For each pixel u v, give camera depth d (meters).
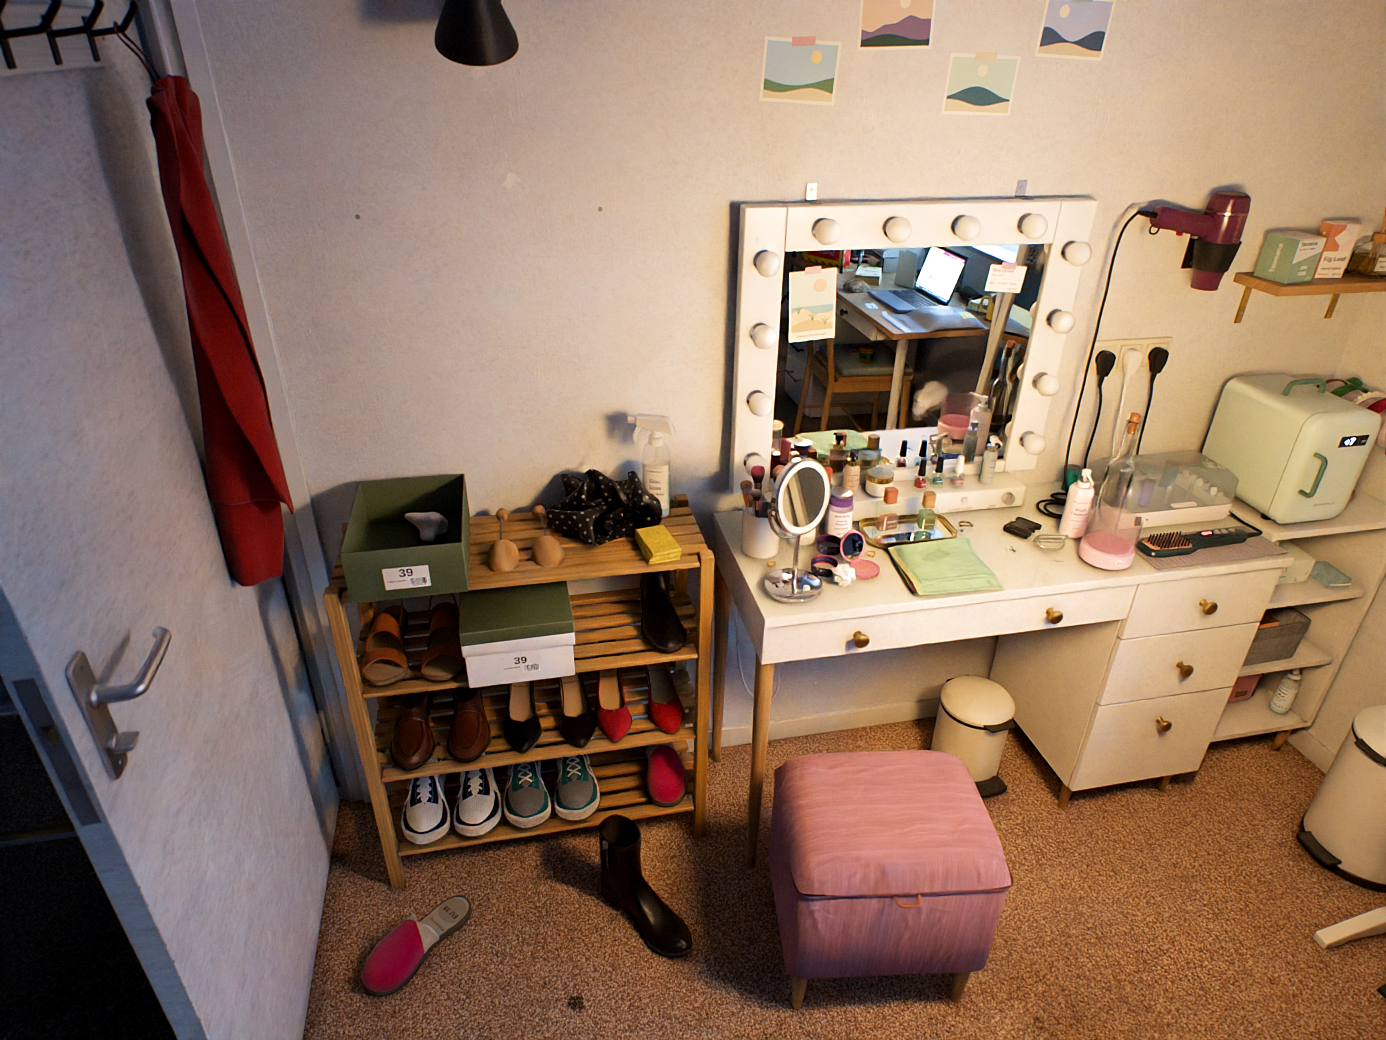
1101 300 1.974
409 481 1.799
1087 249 1.783
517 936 1.888
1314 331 2.146
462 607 1.735
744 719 2.380
